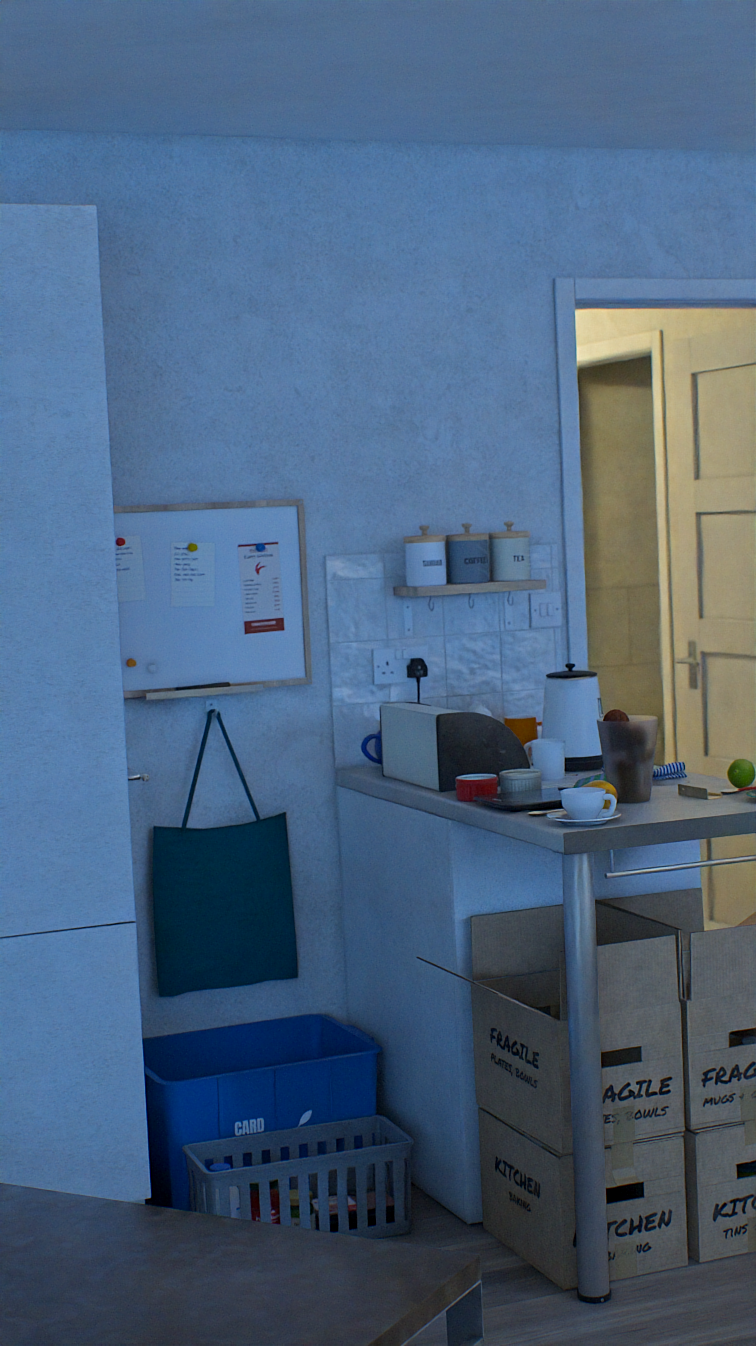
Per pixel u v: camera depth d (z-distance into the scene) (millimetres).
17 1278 2846
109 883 3966
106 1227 3039
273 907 4695
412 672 4797
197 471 4610
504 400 4894
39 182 4437
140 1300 2744
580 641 4994
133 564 4553
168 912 4591
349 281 4725
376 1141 4356
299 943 4768
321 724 4759
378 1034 4630
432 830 4245
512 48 3854
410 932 4402
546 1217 3900
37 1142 3940
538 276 4911
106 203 4496
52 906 3925
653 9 3602
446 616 4858
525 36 3762
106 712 3945
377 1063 4649
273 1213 4091
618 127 4700
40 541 3877
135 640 4565
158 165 4536
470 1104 4205
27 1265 2895
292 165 4657
